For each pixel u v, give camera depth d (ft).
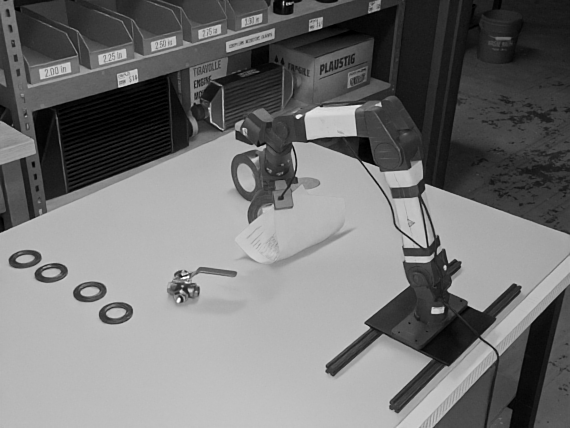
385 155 4.948
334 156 7.828
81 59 7.591
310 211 6.291
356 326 5.514
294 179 5.865
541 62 17.435
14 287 5.840
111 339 5.347
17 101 7.052
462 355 5.284
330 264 6.172
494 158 13.369
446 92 10.837
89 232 6.508
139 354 5.220
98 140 8.308
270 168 5.773
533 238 6.572
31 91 7.118
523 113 15.028
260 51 11.288
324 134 5.259
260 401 4.866
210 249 6.322
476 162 13.230
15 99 7.038
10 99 7.107
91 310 5.615
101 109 8.164
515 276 6.092
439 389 5.014
